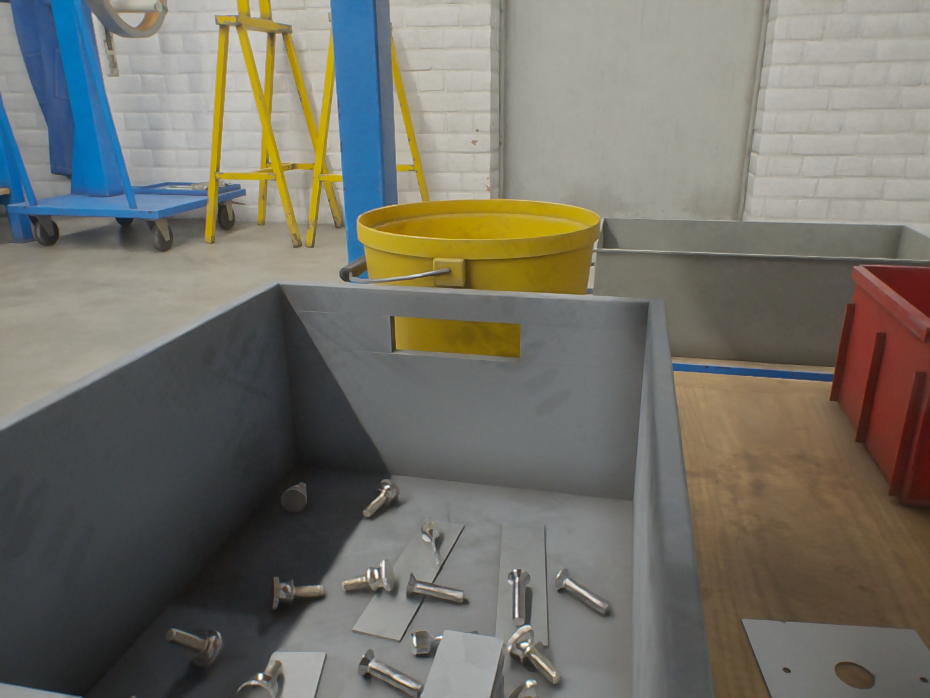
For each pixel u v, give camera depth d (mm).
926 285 687
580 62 2871
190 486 454
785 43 2478
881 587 468
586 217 667
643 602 308
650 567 275
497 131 2965
